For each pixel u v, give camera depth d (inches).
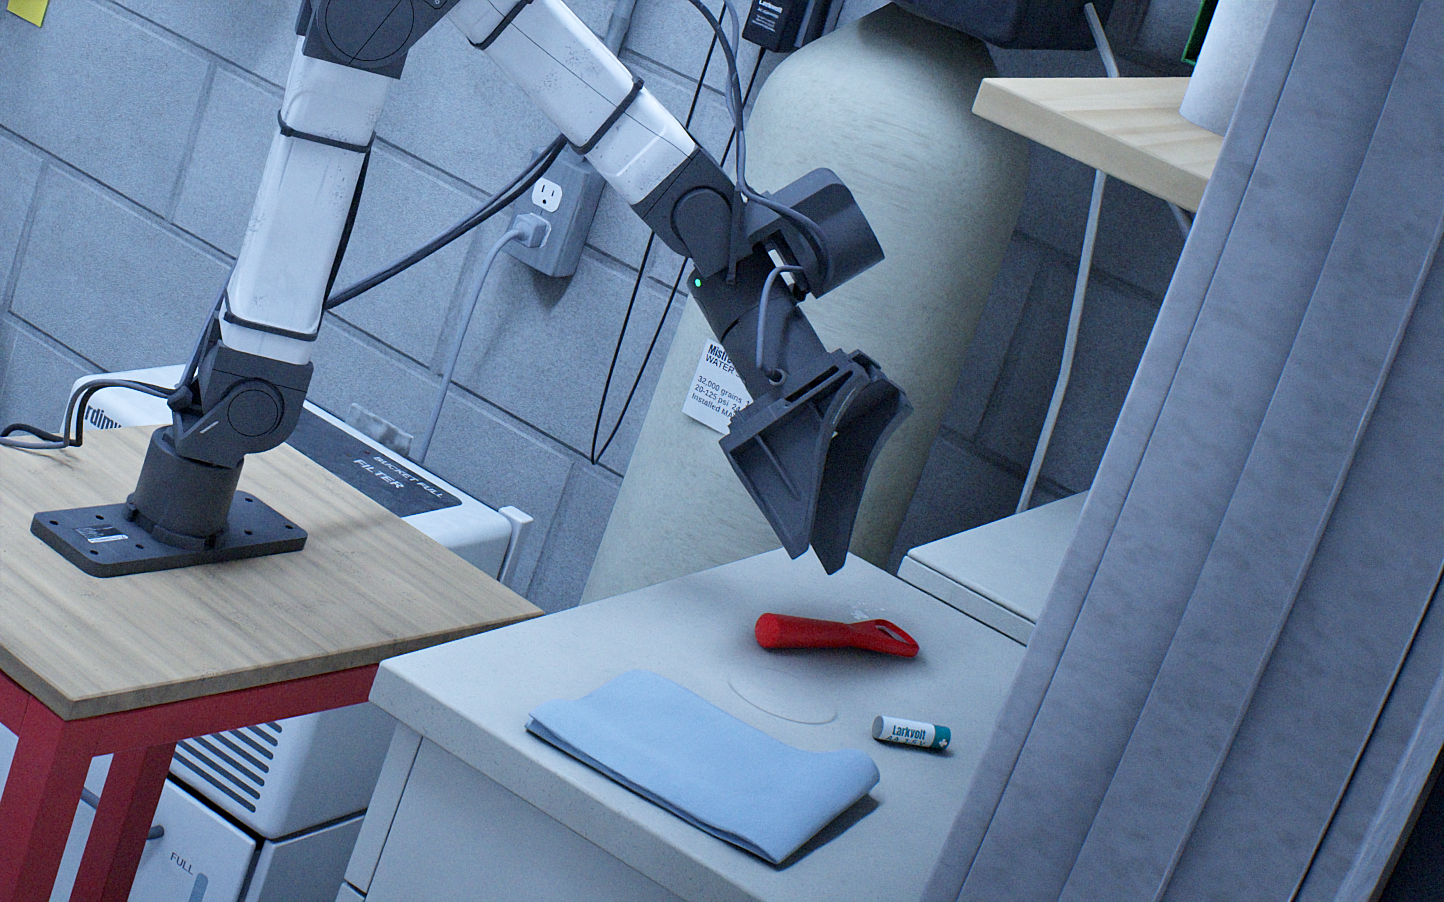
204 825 103.04
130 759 83.70
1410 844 40.75
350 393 121.92
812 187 71.31
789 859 58.79
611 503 113.79
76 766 63.18
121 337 130.02
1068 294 101.64
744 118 110.07
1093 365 101.00
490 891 61.66
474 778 61.94
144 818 84.42
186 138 127.57
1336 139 37.83
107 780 84.34
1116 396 100.42
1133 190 100.08
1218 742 38.33
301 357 70.08
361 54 67.67
